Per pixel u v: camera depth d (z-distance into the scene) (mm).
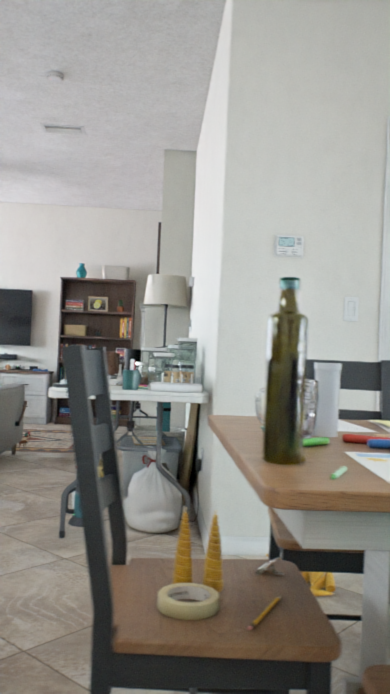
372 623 1275
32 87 4414
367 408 2983
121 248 8038
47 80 4288
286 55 2966
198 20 3435
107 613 1031
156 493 3181
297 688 1046
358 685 1256
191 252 5639
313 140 2972
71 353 1031
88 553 1030
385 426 1578
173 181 5632
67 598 2337
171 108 4686
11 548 2887
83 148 5706
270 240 2958
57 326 7984
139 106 4674
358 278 2983
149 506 3171
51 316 7980
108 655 1031
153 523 3176
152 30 3562
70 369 1031
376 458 1058
